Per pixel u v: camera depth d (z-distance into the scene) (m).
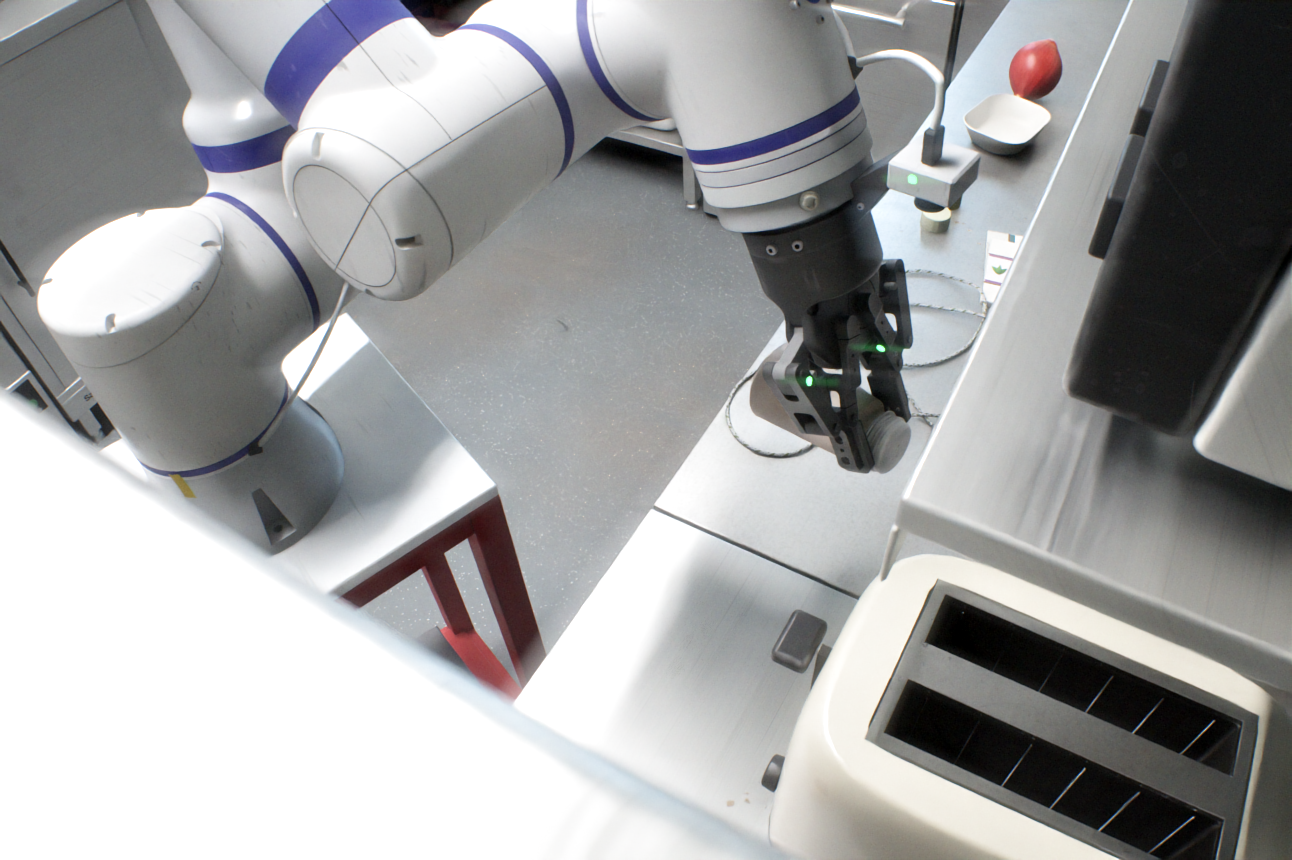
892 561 0.224
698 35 0.426
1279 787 0.407
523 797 0.051
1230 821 0.397
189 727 0.054
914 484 0.204
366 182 0.399
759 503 0.766
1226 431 0.179
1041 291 0.244
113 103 1.751
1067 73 1.228
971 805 0.412
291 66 0.416
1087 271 0.249
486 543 0.935
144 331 0.647
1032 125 1.122
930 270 0.943
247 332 0.727
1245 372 0.168
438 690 0.056
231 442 0.760
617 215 2.533
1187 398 0.180
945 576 0.492
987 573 0.492
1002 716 0.438
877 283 0.564
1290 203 0.142
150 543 0.063
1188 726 0.454
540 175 0.479
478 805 0.051
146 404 0.695
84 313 0.642
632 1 0.438
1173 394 0.181
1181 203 0.153
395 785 0.051
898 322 0.589
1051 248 0.256
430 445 0.925
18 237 1.678
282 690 0.055
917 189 0.442
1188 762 0.417
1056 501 0.199
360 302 2.345
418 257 0.424
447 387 2.133
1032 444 0.210
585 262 2.405
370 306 2.332
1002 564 0.199
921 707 0.463
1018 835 0.402
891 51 0.441
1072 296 0.243
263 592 0.060
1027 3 1.381
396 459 0.914
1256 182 0.143
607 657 0.681
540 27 0.467
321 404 0.967
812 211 0.473
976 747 0.468
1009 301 0.242
